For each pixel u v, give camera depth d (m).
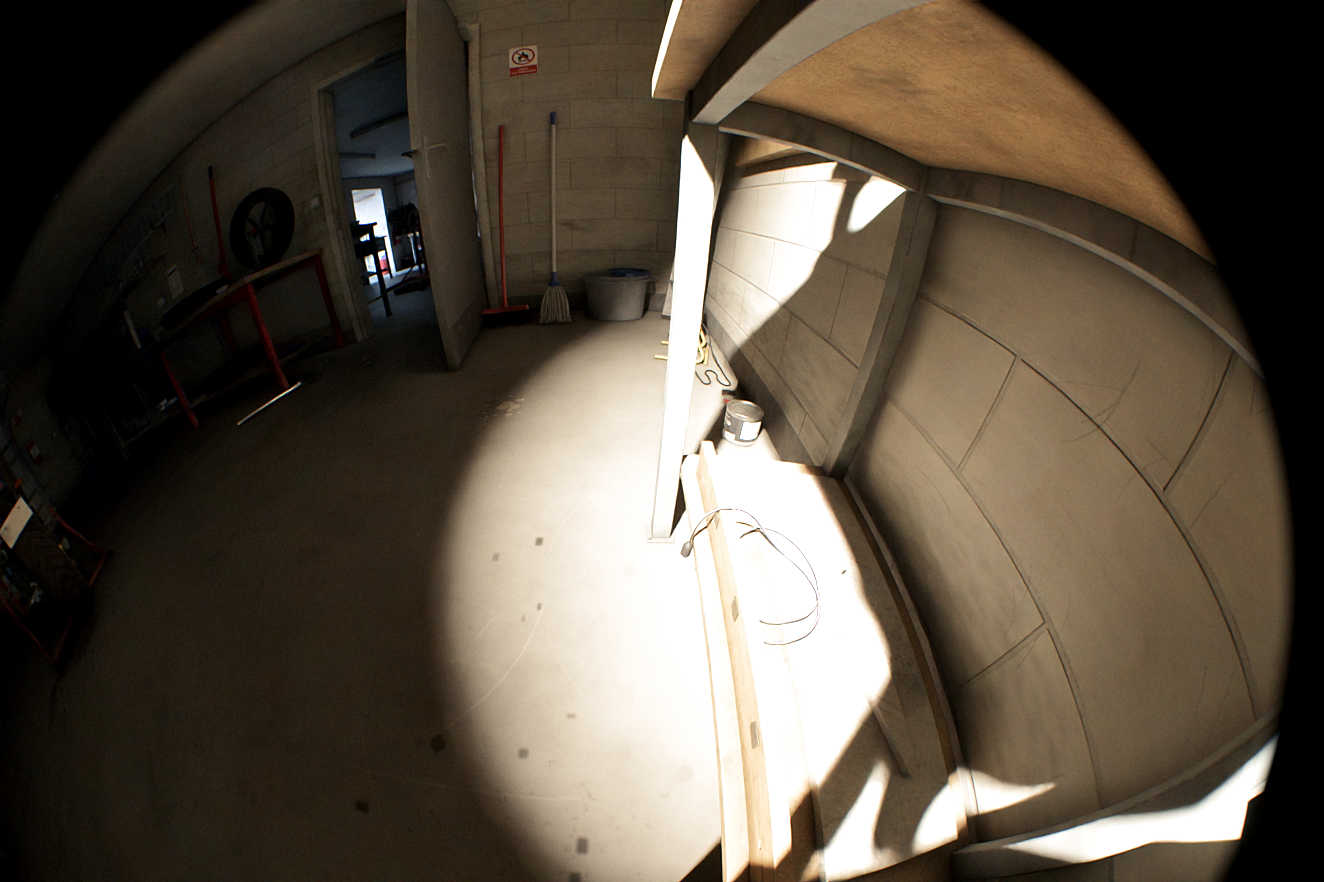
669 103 0.964
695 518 0.602
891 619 0.465
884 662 0.412
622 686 0.640
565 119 1.057
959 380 0.356
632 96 0.937
